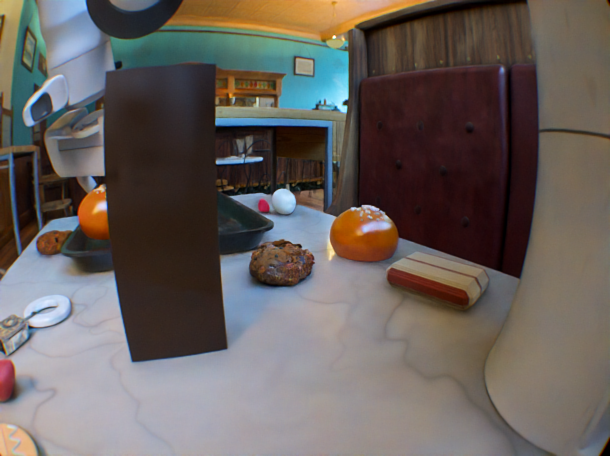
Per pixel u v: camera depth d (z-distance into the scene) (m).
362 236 0.389
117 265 0.184
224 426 0.154
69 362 0.181
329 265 0.389
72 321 0.234
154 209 0.190
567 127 0.113
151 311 0.198
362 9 6.944
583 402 0.092
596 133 0.095
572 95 0.106
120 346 0.213
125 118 0.172
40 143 5.202
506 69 0.582
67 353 0.190
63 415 0.132
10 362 0.128
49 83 0.254
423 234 0.849
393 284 0.321
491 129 0.631
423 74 0.779
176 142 0.189
